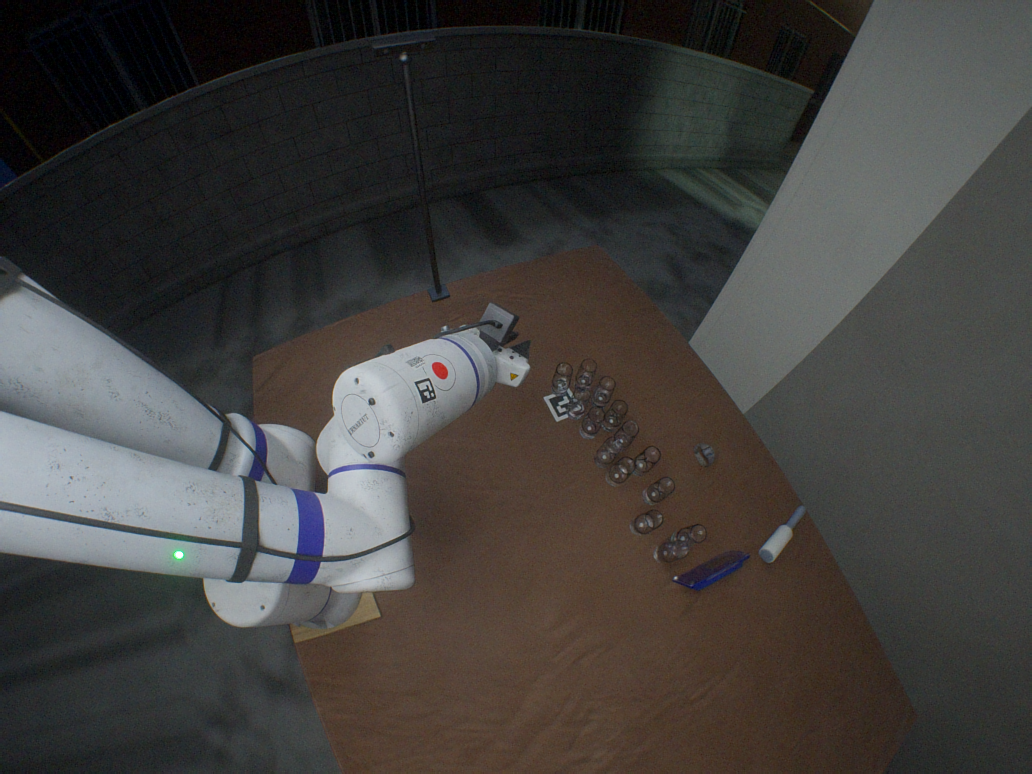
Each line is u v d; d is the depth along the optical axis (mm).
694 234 2683
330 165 2077
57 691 699
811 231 556
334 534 292
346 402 308
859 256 478
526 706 528
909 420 466
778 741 441
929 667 421
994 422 305
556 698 537
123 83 1444
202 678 936
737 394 951
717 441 843
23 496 100
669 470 801
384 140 2121
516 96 2226
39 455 114
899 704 425
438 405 337
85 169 1087
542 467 802
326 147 1953
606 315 1058
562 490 774
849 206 455
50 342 167
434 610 627
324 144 1928
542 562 689
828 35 3483
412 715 506
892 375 485
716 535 713
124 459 168
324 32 2123
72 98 1291
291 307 2079
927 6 180
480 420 860
